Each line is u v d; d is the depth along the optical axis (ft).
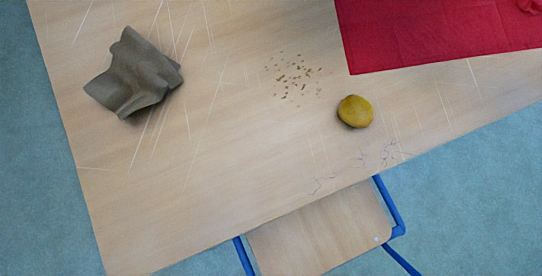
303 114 1.386
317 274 2.160
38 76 4.040
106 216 1.283
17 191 3.727
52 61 1.427
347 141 1.362
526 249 3.650
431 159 3.865
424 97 1.410
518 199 3.772
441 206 3.743
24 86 4.009
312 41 1.463
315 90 1.411
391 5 1.507
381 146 1.359
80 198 3.716
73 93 1.395
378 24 1.484
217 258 3.588
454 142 3.915
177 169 1.327
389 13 1.497
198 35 1.464
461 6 1.509
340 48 1.457
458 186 3.797
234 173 1.327
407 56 1.450
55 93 1.394
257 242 2.201
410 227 3.687
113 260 1.247
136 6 1.493
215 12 1.491
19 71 4.052
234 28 1.474
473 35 1.477
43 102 3.966
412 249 3.634
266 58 1.442
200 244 1.263
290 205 1.301
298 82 1.418
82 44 1.447
